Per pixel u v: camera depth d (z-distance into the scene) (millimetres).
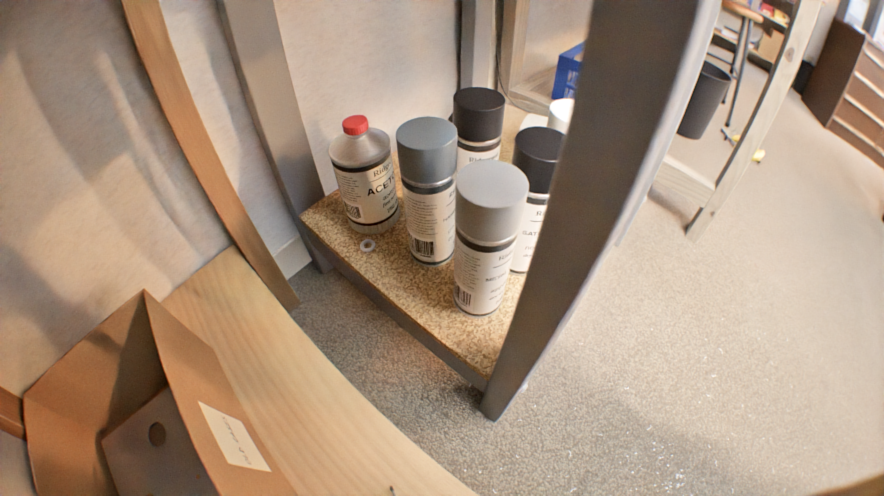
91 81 237
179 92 293
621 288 673
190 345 325
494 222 302
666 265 707
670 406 501
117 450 241
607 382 545
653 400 514
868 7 784
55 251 269
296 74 480
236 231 455
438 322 439
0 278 192
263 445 323
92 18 199
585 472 445
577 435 488
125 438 255
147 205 380
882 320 509
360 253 511
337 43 504
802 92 1725
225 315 439
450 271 490
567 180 153
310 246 627
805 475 334
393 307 476
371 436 346
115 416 298
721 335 582
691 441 451
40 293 258
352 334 615
